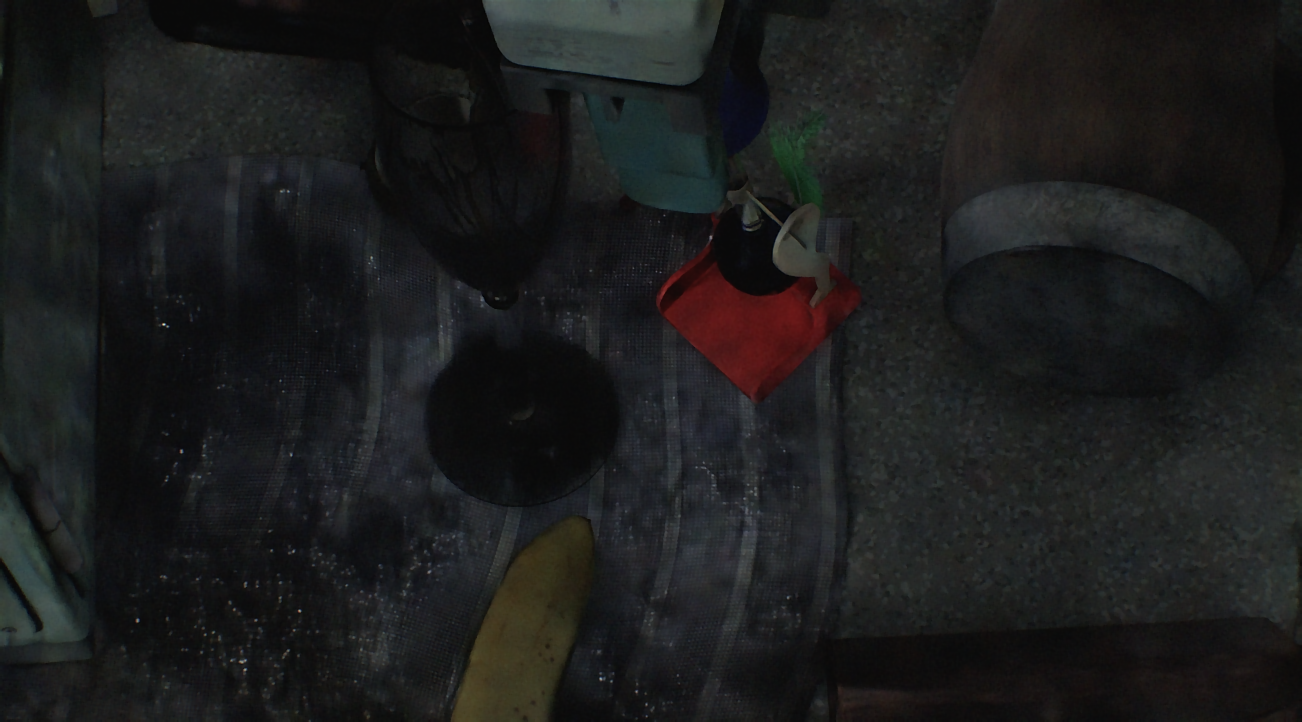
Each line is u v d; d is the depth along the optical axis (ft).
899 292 3.314
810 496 3.179
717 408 3.240
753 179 3.400
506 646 2.967
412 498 3.196
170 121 3.473
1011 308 3.047
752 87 2.240
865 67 3.478
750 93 2.238
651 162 2.138
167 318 3.326
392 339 3.301
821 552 3.143
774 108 3.451
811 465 3.198
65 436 2.754
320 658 3.100
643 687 3.070
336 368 3.285
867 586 3.126
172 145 3.455
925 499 3.177
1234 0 3.069
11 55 2.660
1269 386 3.234
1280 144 3.051
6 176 2.589
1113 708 2.861
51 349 2.721
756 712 3.049
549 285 3.329
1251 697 2.856
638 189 2.215
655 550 3.154
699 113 1.921
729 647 3.089
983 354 3.165
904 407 3.237
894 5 3.524
